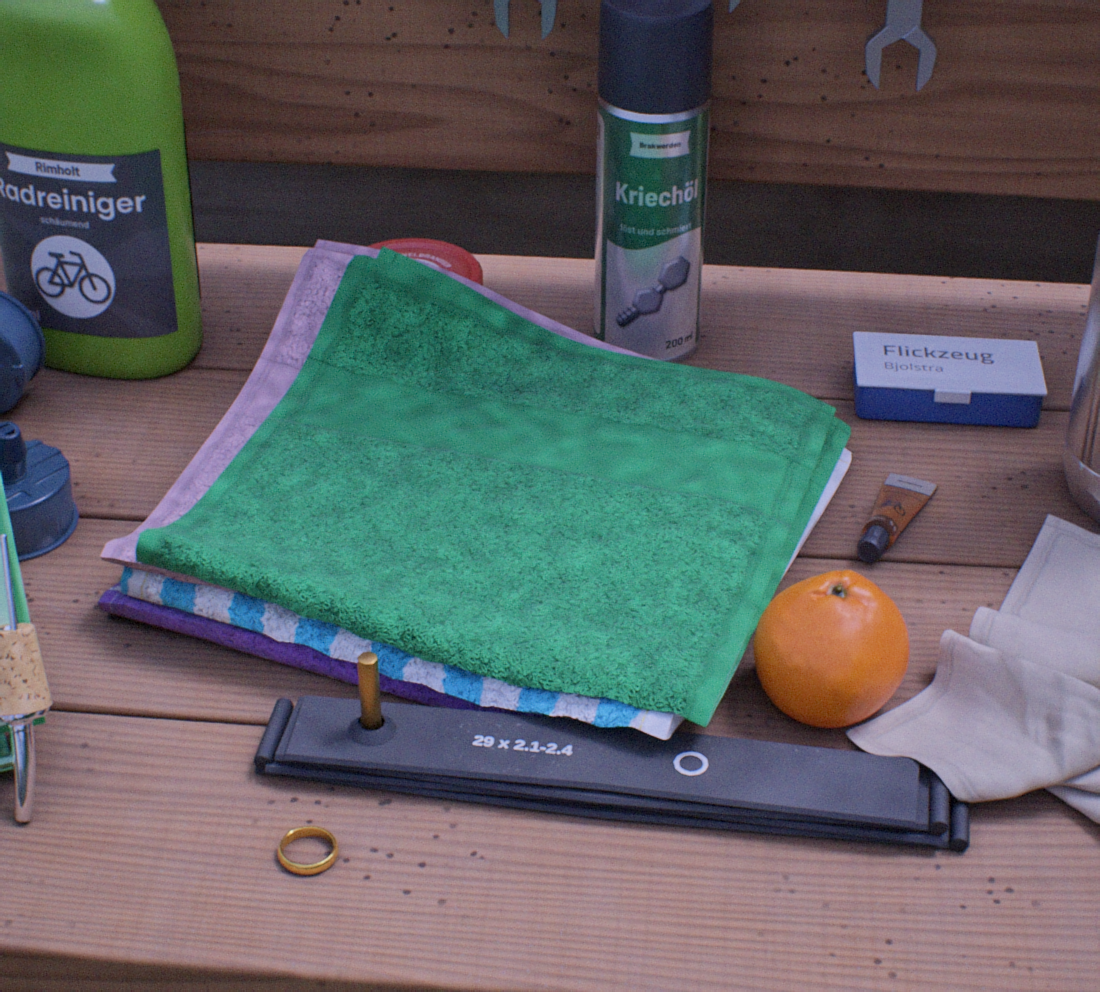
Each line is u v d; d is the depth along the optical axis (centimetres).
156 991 67.6
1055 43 94.4
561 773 72.4
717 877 70.2
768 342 99.3
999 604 82.7
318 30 97.0
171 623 79.8
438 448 86.1
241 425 88.9
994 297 103.2
